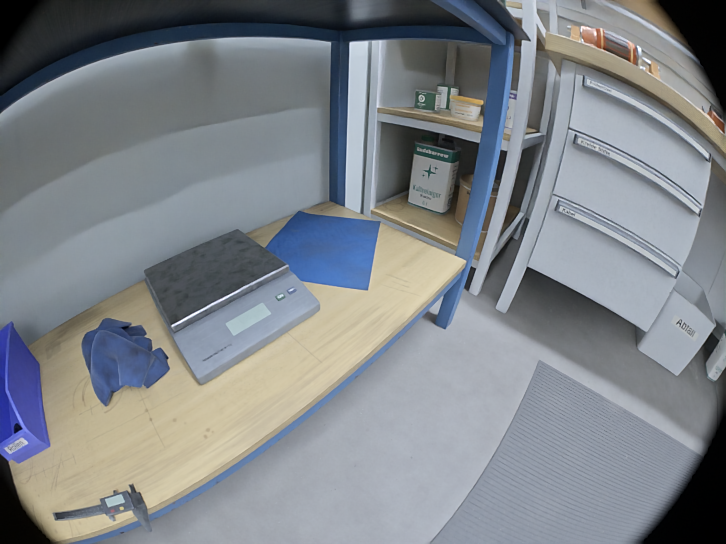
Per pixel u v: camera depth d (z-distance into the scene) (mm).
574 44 369
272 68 646
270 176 810
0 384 202
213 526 359
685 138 236
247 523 381
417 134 1269
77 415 284
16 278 336
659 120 288
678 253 367
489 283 1017
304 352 456
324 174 964
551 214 638
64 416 270
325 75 774
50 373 326
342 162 875
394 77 988
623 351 688
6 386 158
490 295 961
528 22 456
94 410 305
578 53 375
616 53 326
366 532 384
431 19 433
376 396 651
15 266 329
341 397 647
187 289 461
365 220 842
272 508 417
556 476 416
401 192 1377
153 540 281
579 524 278
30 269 369
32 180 318
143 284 573
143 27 298
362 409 621
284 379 412
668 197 357
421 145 1041
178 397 364
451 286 688
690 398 379
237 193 754
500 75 441
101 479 214
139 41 329
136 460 263
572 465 426
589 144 468
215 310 452
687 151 256
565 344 754
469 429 566
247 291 482
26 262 356
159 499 227
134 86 424
